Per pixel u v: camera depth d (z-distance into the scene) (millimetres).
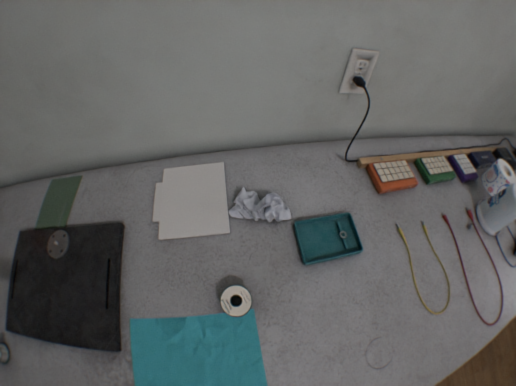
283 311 374
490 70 436
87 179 511
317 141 623
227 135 549
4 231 400
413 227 471
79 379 259
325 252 435
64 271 361
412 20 337
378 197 515
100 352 300
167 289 385
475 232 461
